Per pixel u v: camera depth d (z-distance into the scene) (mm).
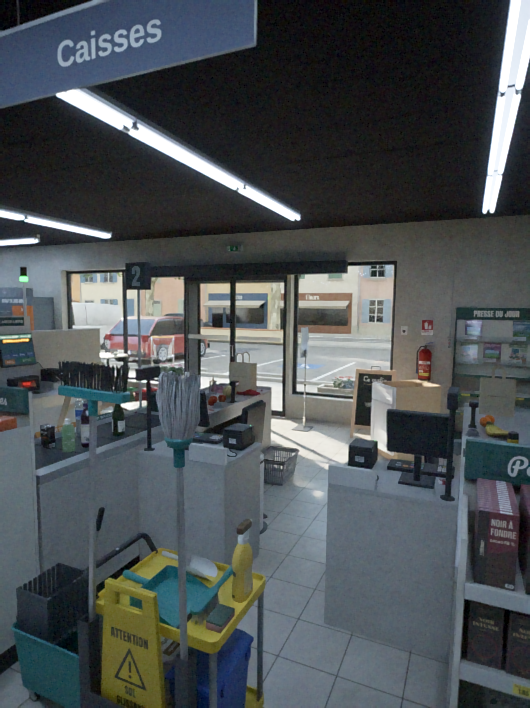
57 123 3091
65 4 1881
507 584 1131
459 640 1171
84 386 1501
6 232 7606
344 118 2954
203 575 1752
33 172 4218
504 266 5920
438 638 2252
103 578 2697
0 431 2091
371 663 2220
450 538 2184
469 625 1180
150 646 1452
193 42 1140
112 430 3039
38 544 2276
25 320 4833
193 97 2690
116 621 1503
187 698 1395
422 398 5122
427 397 5141
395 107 2787
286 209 5266
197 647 1427
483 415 3788
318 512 3881
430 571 2237
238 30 1089
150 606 1437
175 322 15135
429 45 2137
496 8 1872
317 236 6883
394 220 6218
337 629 2455
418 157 3680
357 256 6670
